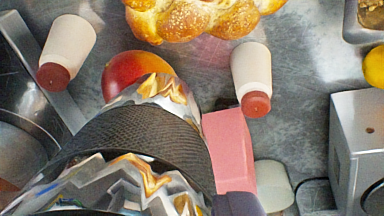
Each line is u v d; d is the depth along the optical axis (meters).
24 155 0.554
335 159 0.608
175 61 0.550
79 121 0.603
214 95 0.599
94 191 0.091
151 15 0.441
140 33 0.455
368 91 0.554
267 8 0.437
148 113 0.161
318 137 0.668
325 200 0.757
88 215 0.081
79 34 0.480
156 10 0.440
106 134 0.133
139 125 0.144
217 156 0.484
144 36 0.455
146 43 0.528
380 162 0.499
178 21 0.420
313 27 0.502
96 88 0.593
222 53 0.537
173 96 0.208
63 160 0.116
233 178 0.453
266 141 0.680
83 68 0.564
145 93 0.198
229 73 0.564
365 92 0.554
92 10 0.491
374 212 0.575
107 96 0.494
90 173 0.100
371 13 0.448
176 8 0.414
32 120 0.558
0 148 0.529
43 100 0.526
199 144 0.164
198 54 0.540
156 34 0.465
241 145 0.484
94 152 0.116
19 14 0.498
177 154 0.130
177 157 0.128
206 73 0.565
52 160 0.126
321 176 0.757
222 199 0.085
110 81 0.480
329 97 0.596
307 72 0.559
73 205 0.084
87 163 0.107
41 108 0.538
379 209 0.564
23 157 0.551
